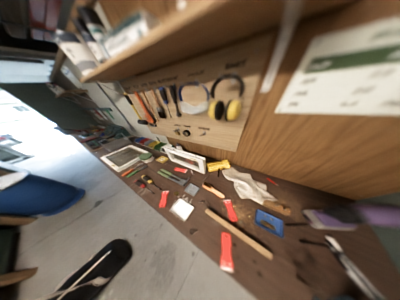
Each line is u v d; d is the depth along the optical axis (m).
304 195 0.480
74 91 1.037
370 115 0.256
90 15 0.347
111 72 0.460
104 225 1.100
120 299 0.685
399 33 0.175
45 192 1.130
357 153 0.324
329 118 0.298
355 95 0.244
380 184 0.353
